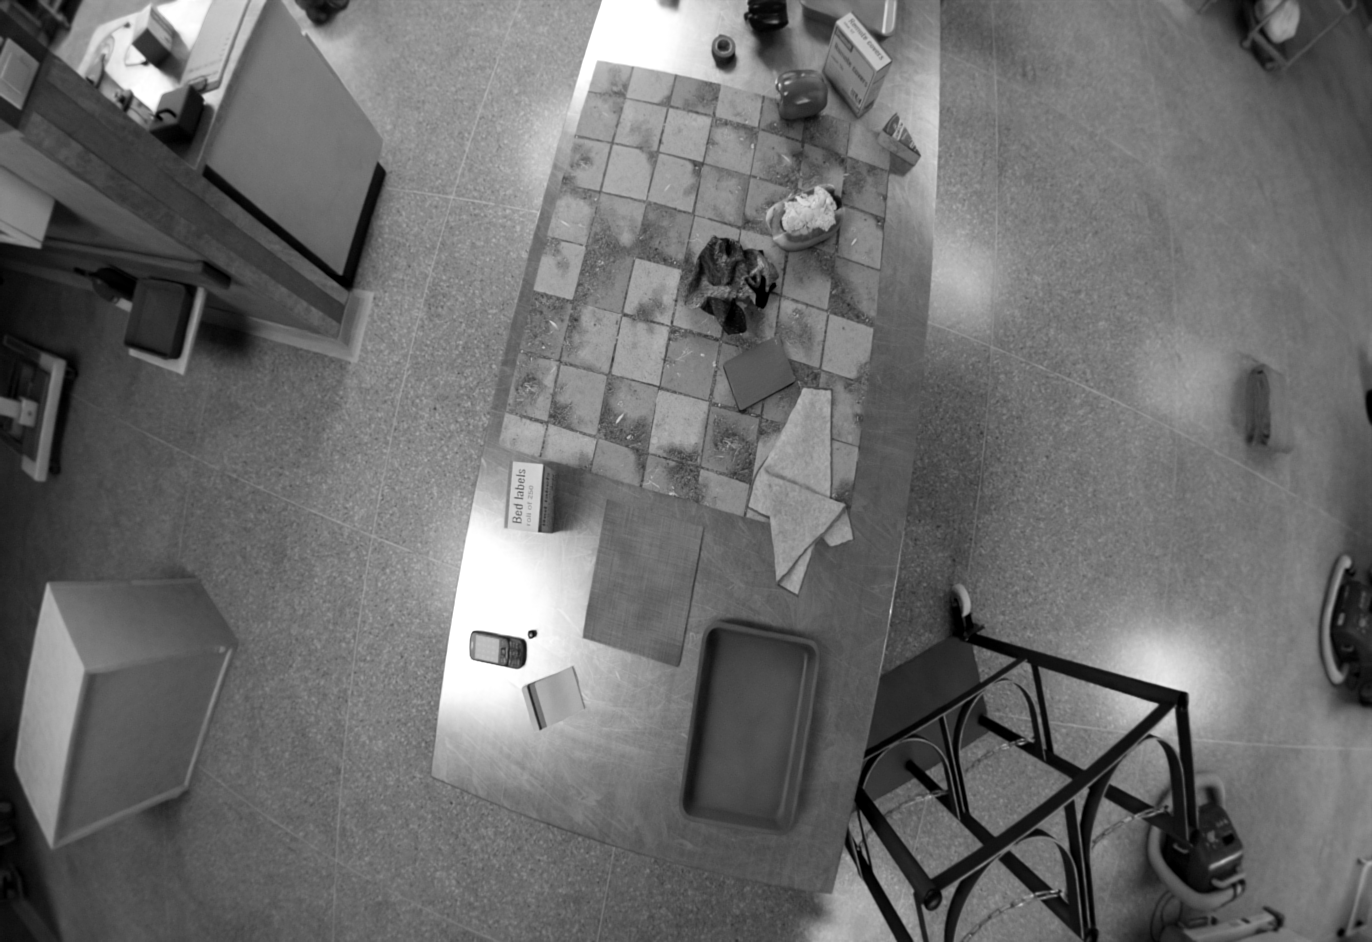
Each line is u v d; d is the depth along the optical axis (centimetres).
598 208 98.4
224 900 164.6
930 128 100.5
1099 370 185.8
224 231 113.5
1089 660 175.0
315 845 168.8
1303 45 213.7
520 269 189.3
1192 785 76.1
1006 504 181.0
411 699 175.0
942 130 195.2
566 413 94.7
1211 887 135.5
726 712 89.8
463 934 166.4
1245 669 172.7
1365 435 183.4
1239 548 178.2
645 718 90.0
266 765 171.5
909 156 98.0
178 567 178.8
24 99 47.3
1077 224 191.9
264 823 169.0
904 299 96.8
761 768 88.8
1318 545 177.5
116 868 163.2
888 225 98.2
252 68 111.4
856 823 170.8
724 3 103.4
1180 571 177.7
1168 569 177.9
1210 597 176.4
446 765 89.0
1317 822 161.7
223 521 180.8
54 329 191.2
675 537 92.4
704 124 100.1
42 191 75.2
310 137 144.0
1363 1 216.3
